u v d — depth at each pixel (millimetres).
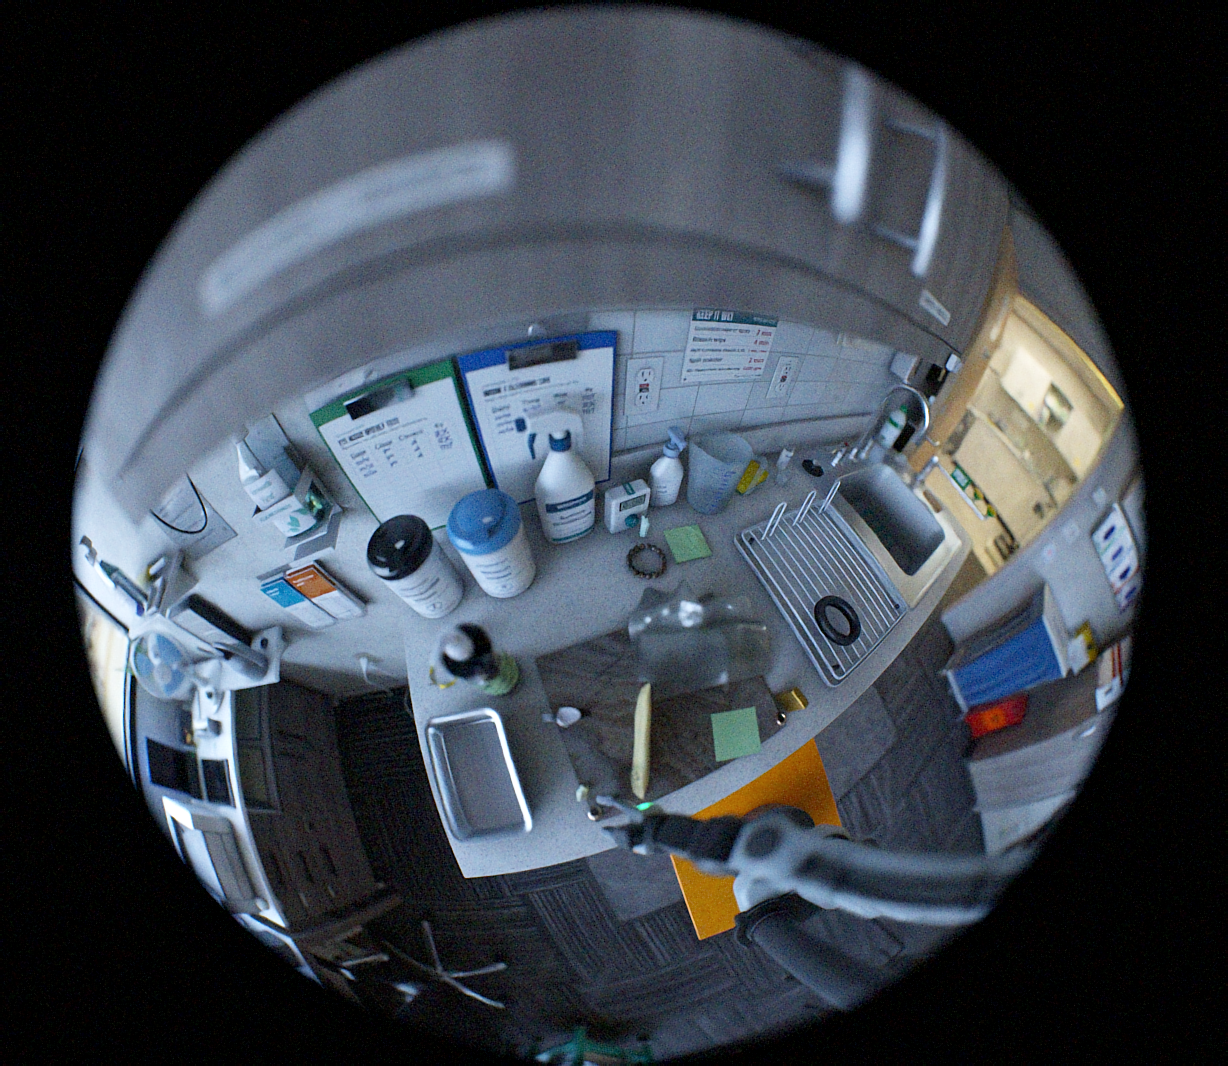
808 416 761
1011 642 649
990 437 1924
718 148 55
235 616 449
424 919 454
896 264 107
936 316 154
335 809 629
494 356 365
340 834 554
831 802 368
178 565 230
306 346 68
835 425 817
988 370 1775
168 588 188
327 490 402
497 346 373
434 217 57
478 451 497
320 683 903
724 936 502
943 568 578
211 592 357
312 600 547
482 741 382
